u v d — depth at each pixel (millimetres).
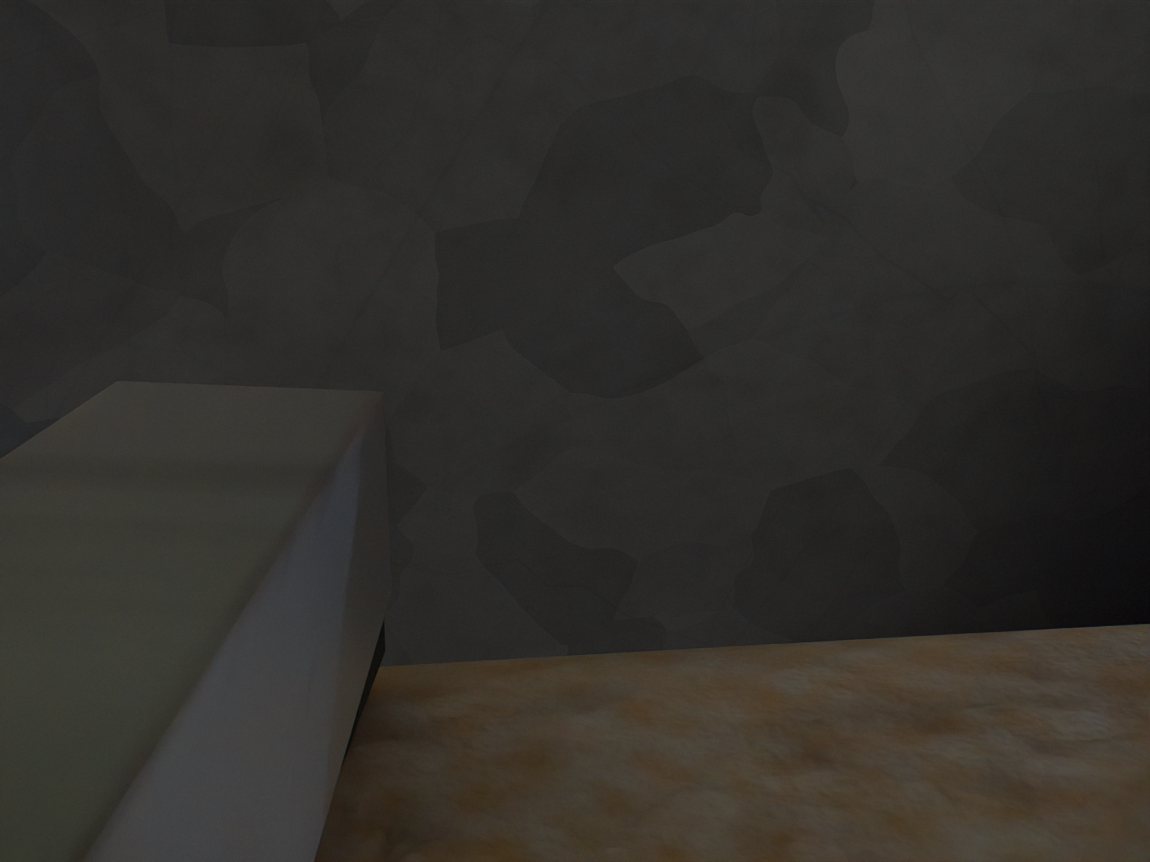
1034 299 220
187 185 200
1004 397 224
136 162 198
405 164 202
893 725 81
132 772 51
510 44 199
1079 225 217
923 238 215
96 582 61
